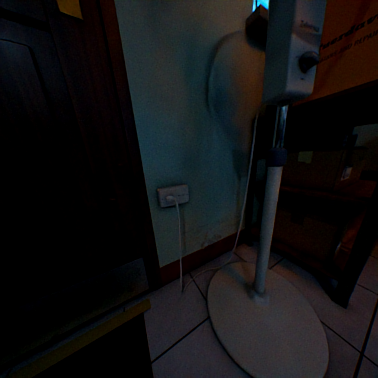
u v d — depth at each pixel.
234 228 0.770
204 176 0.570
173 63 0.407
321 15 0.236
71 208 0.369
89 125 0.343
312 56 0.230
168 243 0.556
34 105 0.293
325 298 0.507
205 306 0.503
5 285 0.342
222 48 0.476
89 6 0.296
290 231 0.627
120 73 0.349
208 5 0.419
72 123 0.335
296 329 0.397
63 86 0.313
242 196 0.738
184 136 0.481
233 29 0.480
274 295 0.486
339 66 0.387
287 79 0.248
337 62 0.388
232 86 0.535
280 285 0.534
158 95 0.407
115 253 0.456
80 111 0.328
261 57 0.576
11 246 0.326
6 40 0.257
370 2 0.326
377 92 0.367
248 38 0.521
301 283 0.570
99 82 0.334
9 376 0.361
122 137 0.386
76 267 0.415
